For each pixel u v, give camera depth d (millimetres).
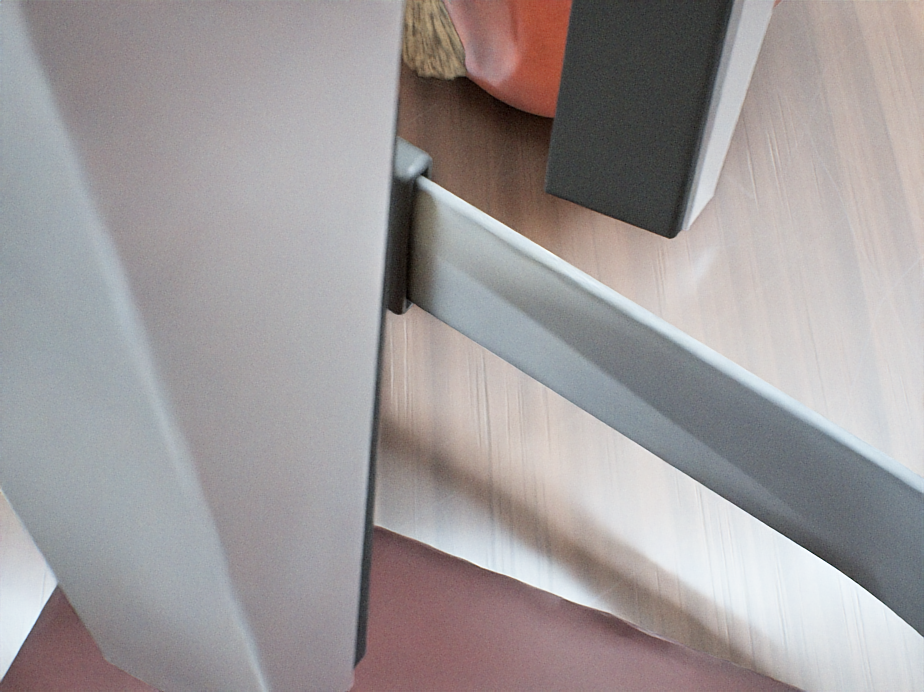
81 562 55
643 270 199
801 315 196
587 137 94
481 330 170
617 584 174
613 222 203
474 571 119
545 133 211
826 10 228
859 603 174
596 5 88
